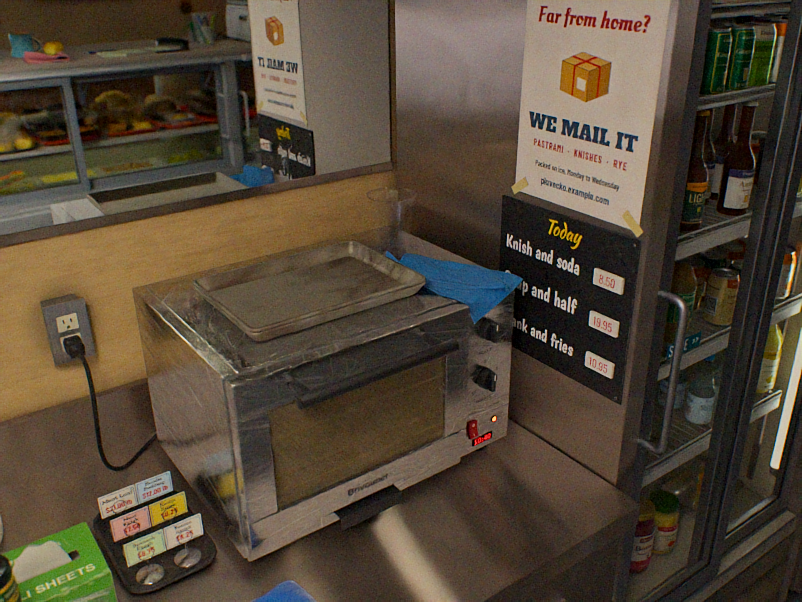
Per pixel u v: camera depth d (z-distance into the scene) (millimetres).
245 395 1056
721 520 1742
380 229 1612
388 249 1503
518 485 1395
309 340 1152
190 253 1503
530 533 1280
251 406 1068
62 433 1446
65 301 1359
